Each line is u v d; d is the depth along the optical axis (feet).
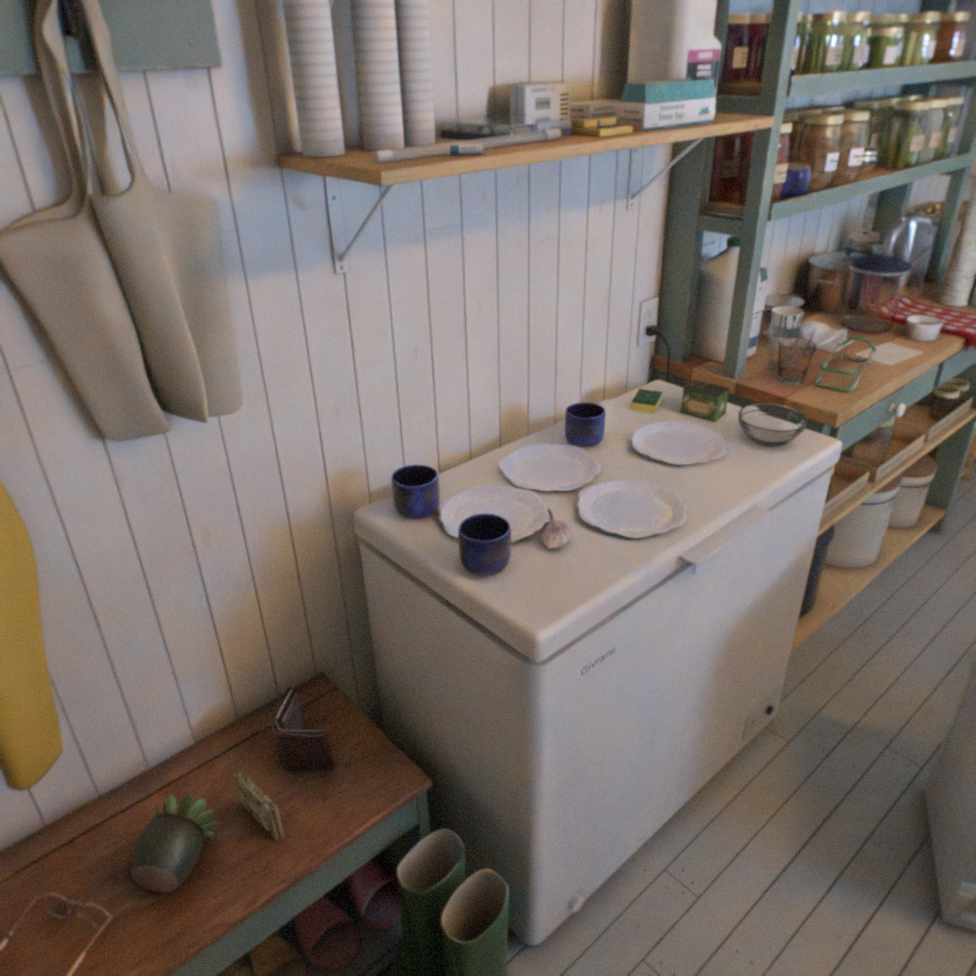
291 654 5.185
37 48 3.035
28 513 3.722
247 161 3.817
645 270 6.253
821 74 5.420
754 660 5.898
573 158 5.278
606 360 6.337
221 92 3.622
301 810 4.445
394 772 4.663
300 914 5.205
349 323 4.559
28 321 3.427
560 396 6.106
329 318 4.449
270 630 4.989
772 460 5.235
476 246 4.984
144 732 4.621
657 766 5.357
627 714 4.729
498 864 4.972
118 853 4.232
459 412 5.421
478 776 4.738
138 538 4.149
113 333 3.485
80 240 3.300
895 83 6.172
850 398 5.856
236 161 3.782
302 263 4.212
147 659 4.454
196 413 3.777
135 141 3.454
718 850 5.785
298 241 4.150
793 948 5.154
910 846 5.781
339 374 4.634
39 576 3.866
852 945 5.175
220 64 3.517
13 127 3.141
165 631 4.468
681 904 5.431
